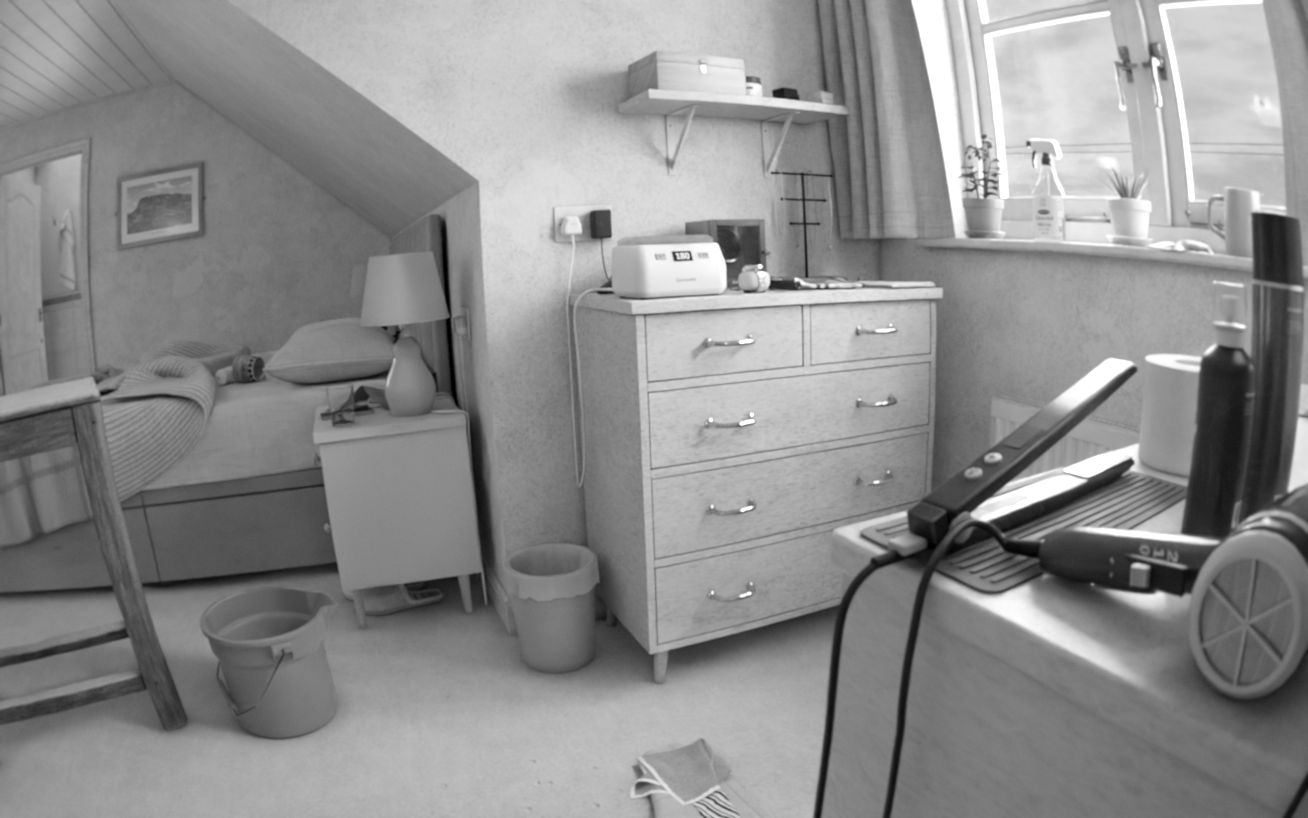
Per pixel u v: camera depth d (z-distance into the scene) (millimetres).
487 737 1492
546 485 1933
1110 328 1425
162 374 2293
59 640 1463
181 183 3899
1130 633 316
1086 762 301
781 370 1634
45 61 2532
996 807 364
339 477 1867
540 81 1742
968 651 394
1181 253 1164
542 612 1711
